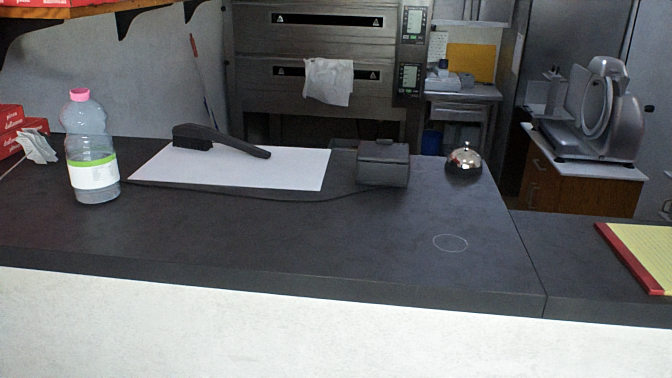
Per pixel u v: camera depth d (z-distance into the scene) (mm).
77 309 951
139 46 2231
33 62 1560
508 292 699
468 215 917
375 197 978
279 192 988
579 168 2659
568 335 838
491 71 4334
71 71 1758
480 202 969
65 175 1038
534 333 844
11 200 923
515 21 3802
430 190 1016
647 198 2967
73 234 814
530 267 759
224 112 3496
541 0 3340
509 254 793
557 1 3330
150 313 931
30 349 1018
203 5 2953
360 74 3693
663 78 2874
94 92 1911
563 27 3396
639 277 728
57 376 1044
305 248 795
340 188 1014
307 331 903
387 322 872
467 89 4146
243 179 1039
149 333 954
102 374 1023
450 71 4373
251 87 3361
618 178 2574
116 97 2073
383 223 879
